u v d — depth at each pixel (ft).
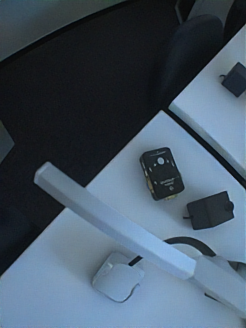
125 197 1.298
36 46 4.476
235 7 2.090
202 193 1.408
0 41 3.609
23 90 4.034
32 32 4.060
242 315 0.373
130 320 1.044
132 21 5.514
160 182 1.278
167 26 5.771
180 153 1.477
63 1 4.034
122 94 4.442
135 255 1.190
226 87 1.691
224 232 1.343
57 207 3.431
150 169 1.297
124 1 5.570
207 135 1.498
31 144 3.695
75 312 1.007
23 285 1.002
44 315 0.970
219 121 1.551
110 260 1.075
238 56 1.977
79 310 1.015
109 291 1.000
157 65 1.414
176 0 6.573
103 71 4.571
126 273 0.996
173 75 1.666
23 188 3.410
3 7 3.229
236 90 1.638
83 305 1.030
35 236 1.208
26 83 4.104
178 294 1.146
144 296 1.110
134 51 5.007
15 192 3.356
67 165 3.705
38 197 3.418
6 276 0.998
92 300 1.050
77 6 4.446
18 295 0.978
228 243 1.321
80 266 1.108
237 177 2.551
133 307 1.075
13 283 0.994
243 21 2.823
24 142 3.680
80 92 4.263
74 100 4.172
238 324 1.144
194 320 1.103
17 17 3.521
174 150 1.475
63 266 1.089
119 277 0.998
